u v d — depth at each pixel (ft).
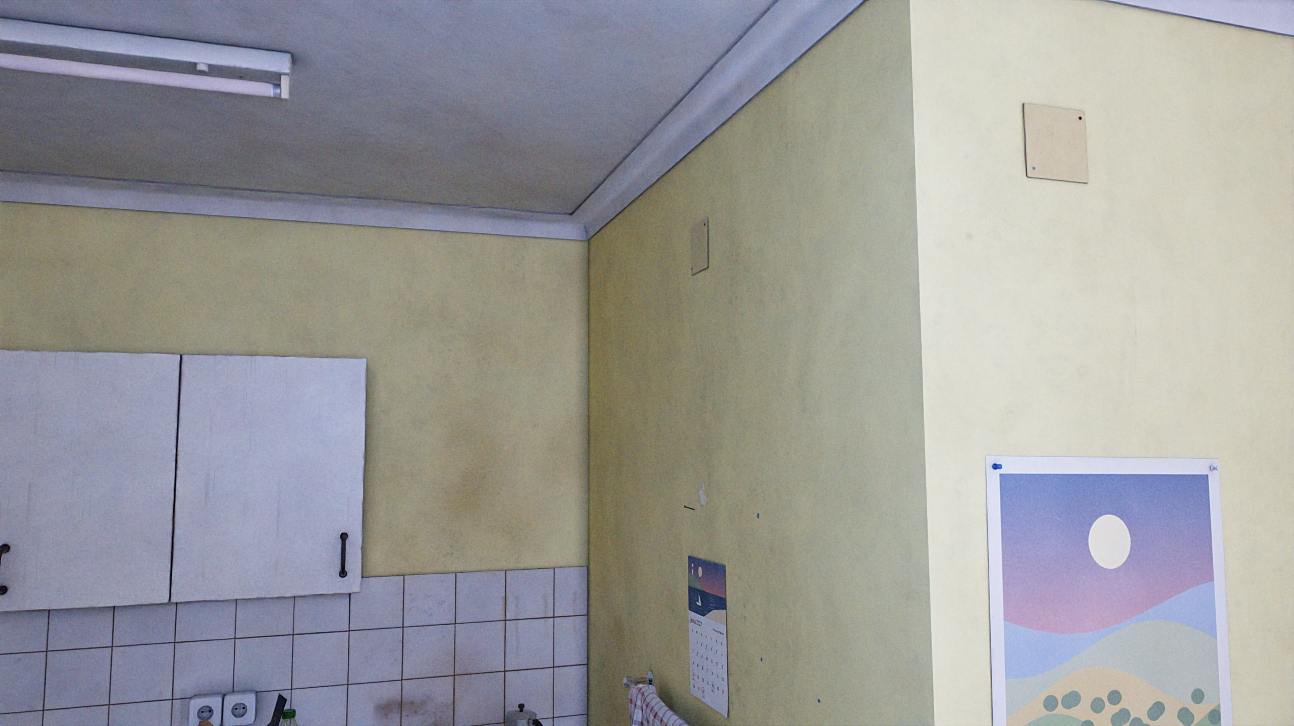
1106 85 4.409
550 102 6.320
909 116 4.064
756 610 5.456
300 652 8.397
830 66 4.762
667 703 6.923
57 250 8.099
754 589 5.491
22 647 7.718
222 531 7.388
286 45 5.395
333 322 8.785
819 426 4.777
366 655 8.576
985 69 4.184
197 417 7.408
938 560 3.859
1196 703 4.221
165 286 8.348
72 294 8.104
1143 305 4.353
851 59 4.559
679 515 6.775
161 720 7.992
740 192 5.844
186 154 7.415
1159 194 4.452
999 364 4.054
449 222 9.199
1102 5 4.450
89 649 7.870
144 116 6.552
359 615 8.589
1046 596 4.009
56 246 8.099
